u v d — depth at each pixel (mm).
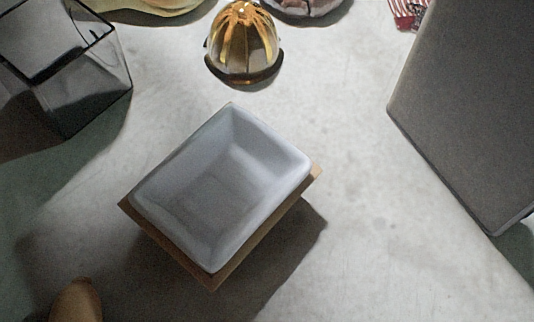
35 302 361
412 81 395
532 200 337
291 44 487
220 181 387
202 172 390
